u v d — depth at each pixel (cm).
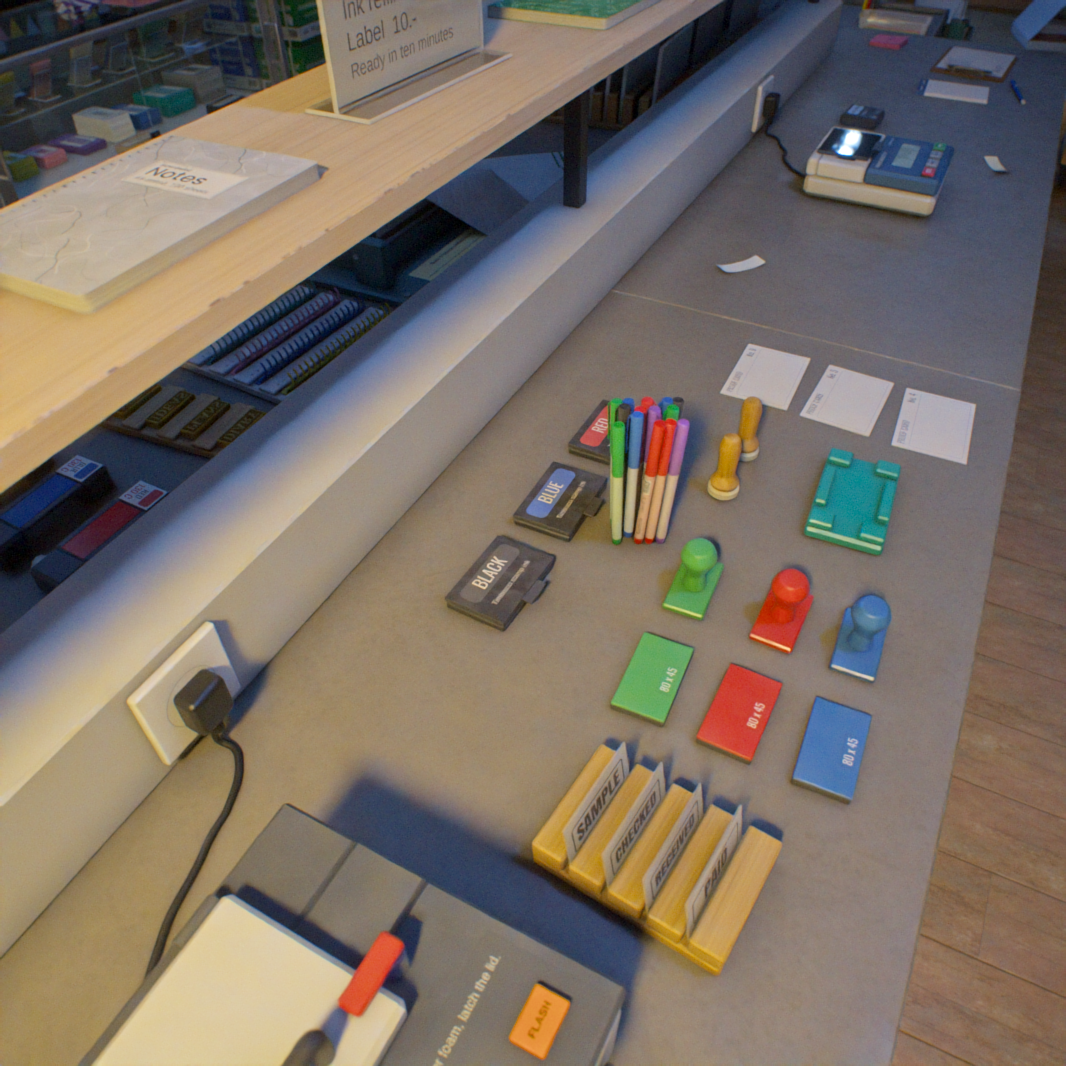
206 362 106.3
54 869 57.4
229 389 104.0
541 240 105.9
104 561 66.7
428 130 66.1
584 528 84.7
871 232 131.8
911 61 200.1
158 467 93.3
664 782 61.2
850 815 61.9
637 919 55.9
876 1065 49.9
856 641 71.8
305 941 44.0
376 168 60.6
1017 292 117.5
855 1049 50.6
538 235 107.0
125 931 56.8
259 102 72.7
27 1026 52.4
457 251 126.3
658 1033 51.7
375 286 119.1
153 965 54.7
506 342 95.0
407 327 91.4
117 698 58.1
